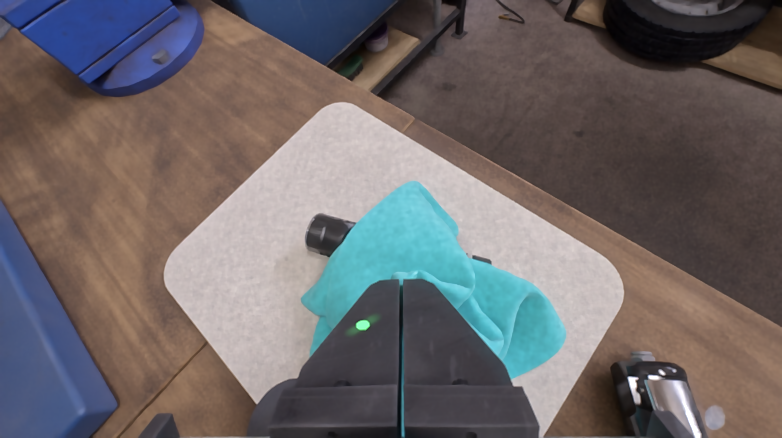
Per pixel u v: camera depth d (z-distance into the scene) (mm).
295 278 233
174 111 329
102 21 308
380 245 194
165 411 212
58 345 216
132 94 348
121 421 214
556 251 214
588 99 1316
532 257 215
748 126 1172
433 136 271
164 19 345
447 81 1462
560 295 203
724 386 176
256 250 246
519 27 1535
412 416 85
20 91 381
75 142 331
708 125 1195
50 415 192
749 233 1026
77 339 232
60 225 289
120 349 234
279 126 300
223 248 251
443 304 141
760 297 952
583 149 1228
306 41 912
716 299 194
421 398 90
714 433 169
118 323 243
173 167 298
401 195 222
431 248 187
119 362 230
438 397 89
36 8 273
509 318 179
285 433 85
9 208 307
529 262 214
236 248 250
